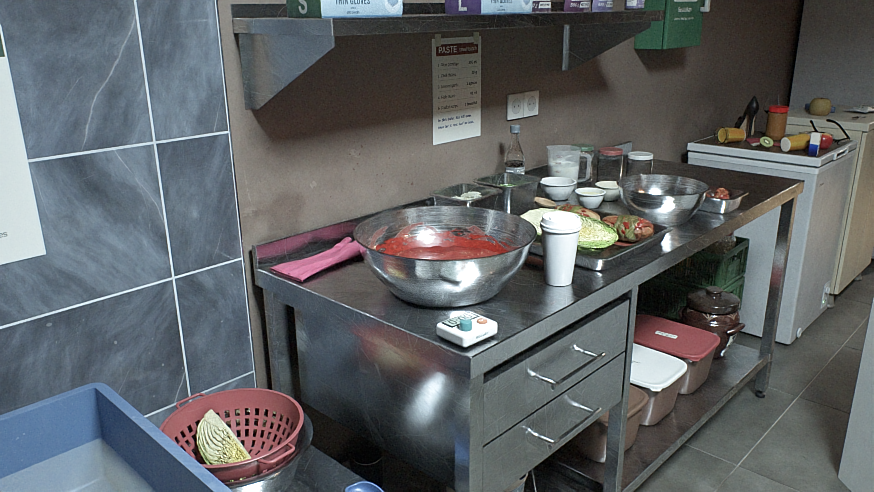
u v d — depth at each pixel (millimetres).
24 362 1400
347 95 1859
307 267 1690
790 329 3166
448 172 2213
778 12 3938
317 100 1793
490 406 1382
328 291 1584
